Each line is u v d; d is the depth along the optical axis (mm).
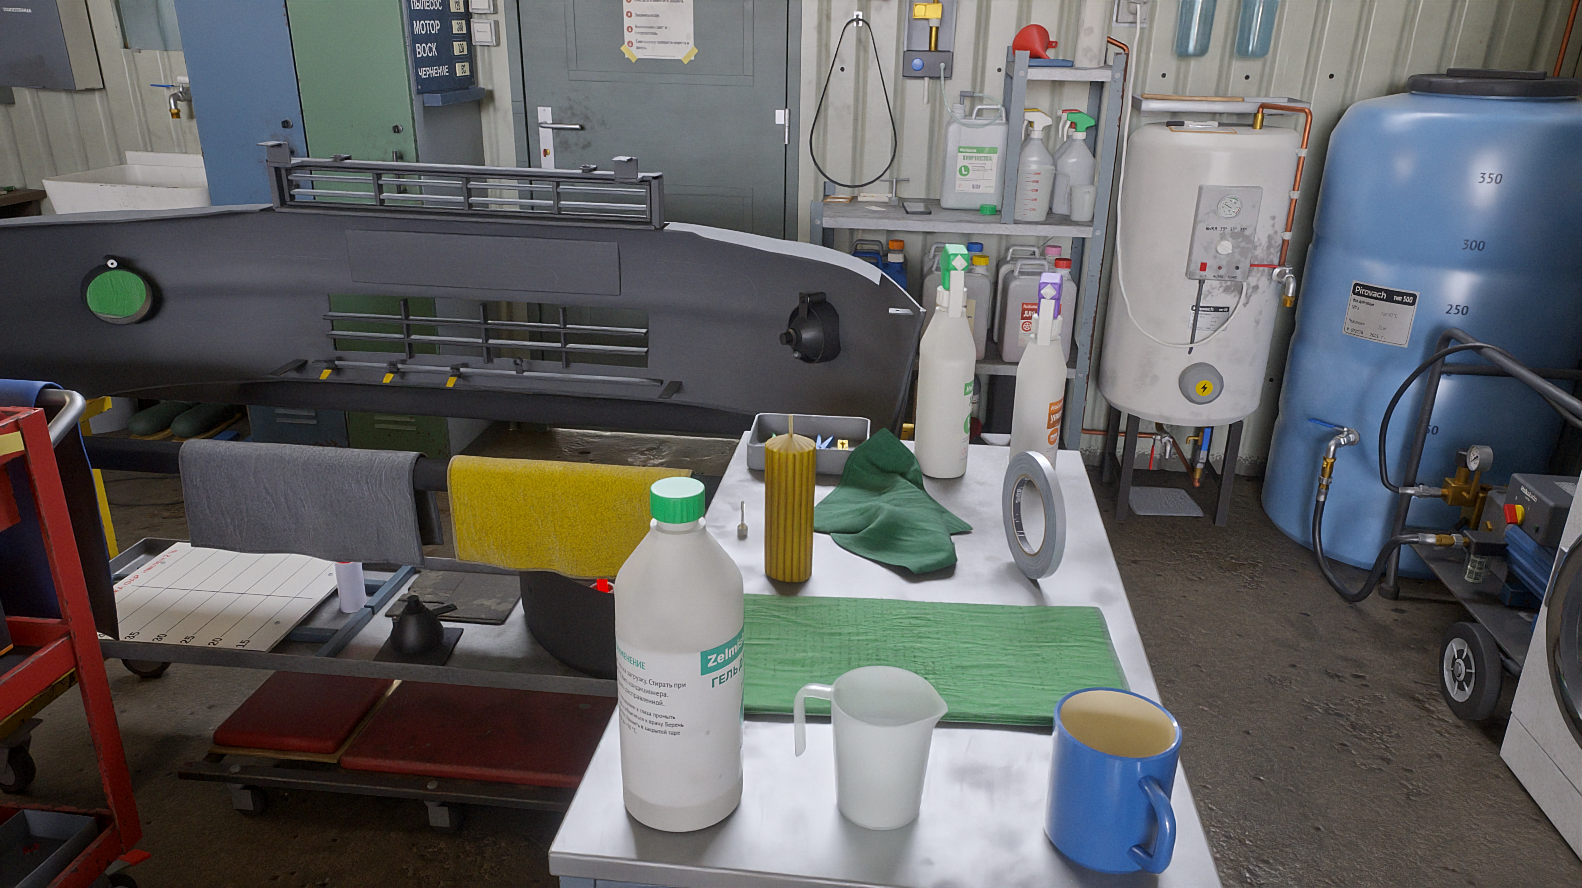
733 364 2008
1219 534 3191
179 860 1918
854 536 1178
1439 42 3103
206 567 2200
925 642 990
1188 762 2214
